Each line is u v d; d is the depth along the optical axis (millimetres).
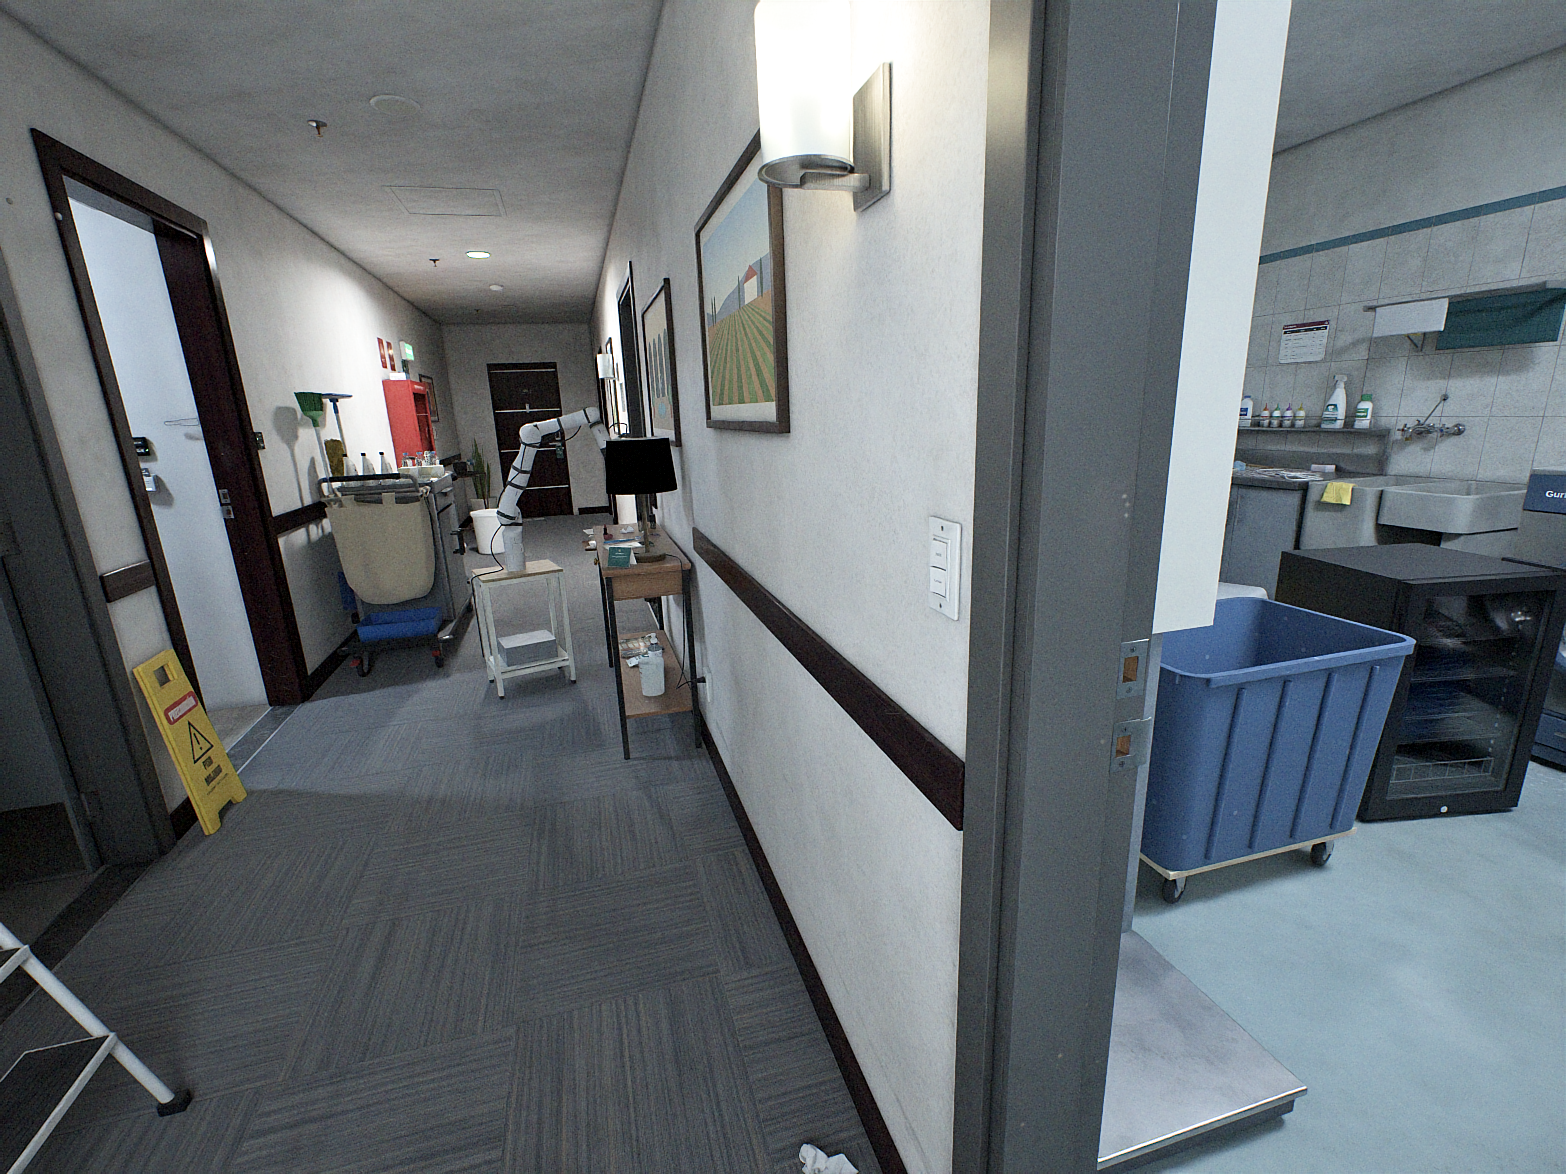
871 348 1004
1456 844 2191
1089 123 593
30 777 2202
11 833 2223
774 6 824
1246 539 4017
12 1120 1244
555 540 8254
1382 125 3657
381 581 3930
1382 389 3790
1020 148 622
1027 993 822
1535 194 3122
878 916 1228
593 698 3599
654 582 2815
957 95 734
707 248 1918
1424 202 3519
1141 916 1944
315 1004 1764
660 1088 1507
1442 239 3465
